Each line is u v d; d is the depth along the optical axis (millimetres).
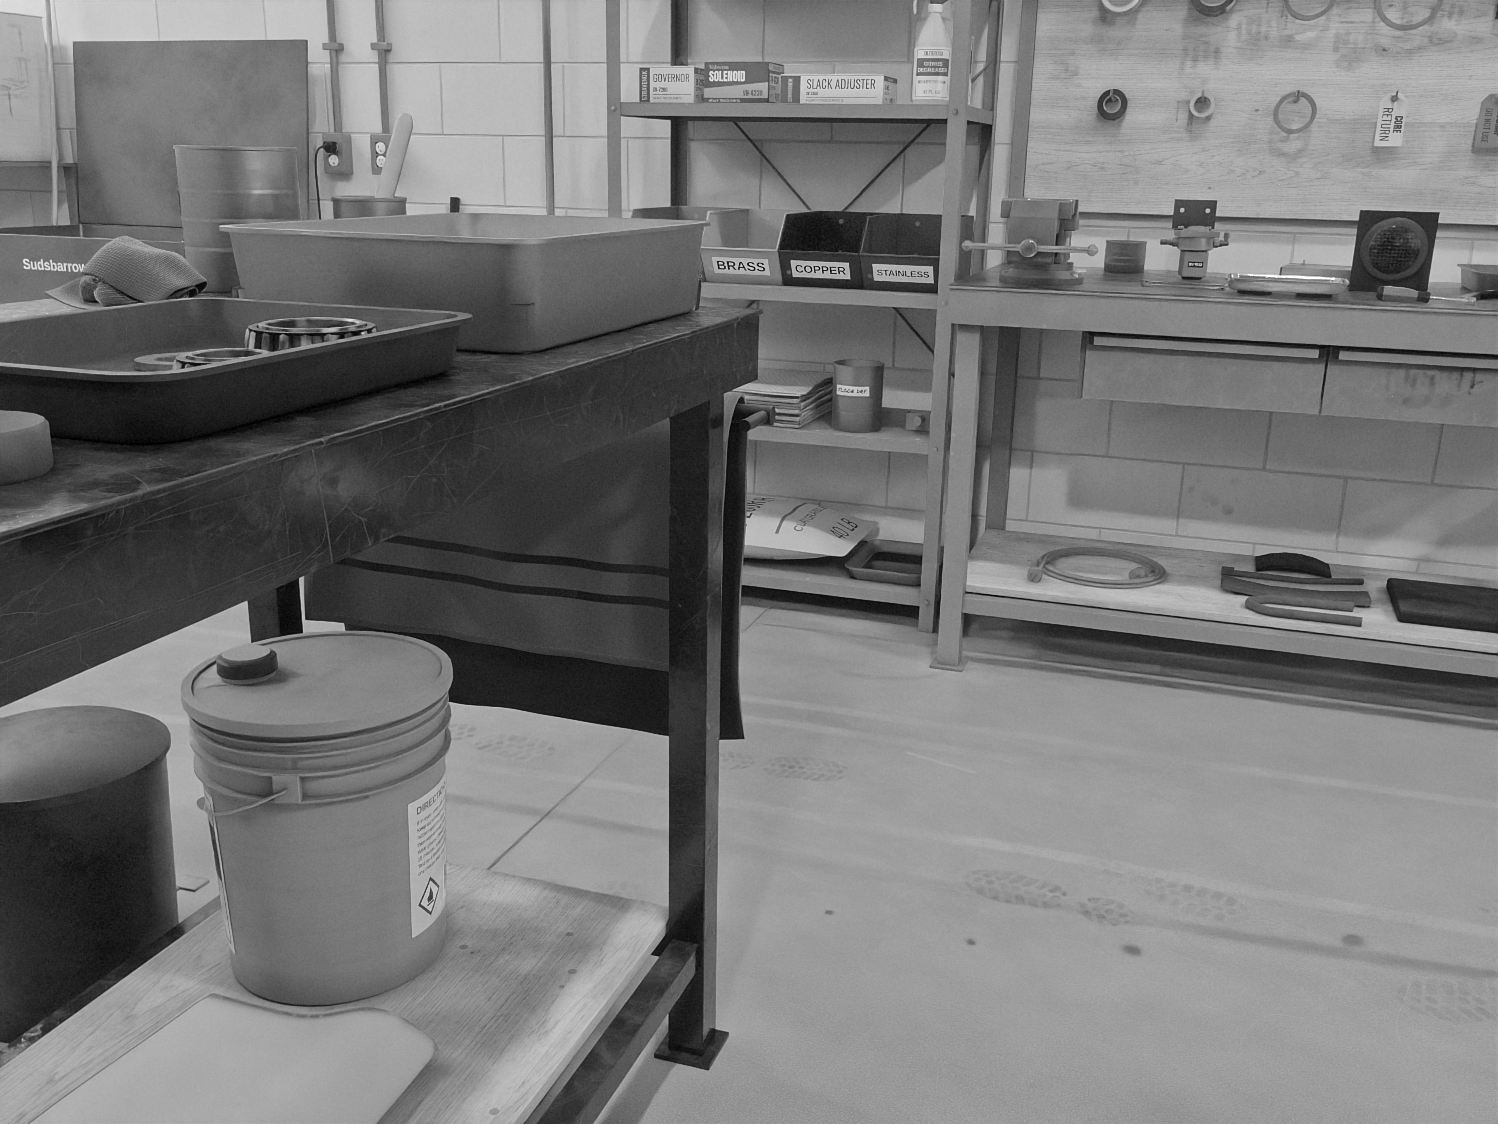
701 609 1657
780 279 3487
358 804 1544
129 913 1864
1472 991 2038
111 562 687
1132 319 2907
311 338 1002
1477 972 2086
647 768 2723
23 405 809
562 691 1958
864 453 3960
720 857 2382
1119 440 3716
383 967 1625
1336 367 2873
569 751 2794
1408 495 3517
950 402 3838
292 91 4165
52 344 1025
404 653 1704
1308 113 3321
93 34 4422
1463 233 3318
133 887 1862
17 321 997
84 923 1820
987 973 2057
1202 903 2266
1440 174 3265
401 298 1208
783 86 3361
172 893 1961
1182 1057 1872
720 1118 1735
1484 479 3449
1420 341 2740
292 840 1536
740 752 2806
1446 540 3517
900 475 3943
